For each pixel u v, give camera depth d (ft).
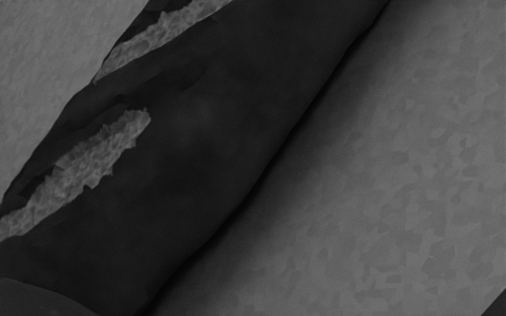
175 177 0.608
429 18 0.646
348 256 0.590
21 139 0.852
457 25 0.630
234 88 0.612
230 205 0.633
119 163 0.613
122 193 0.606
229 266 0.640
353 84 0.656
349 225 0.601
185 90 0.616
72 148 0.640
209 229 0.635
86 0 0.902
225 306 0.625
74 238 0.609
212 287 0.639
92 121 0.641
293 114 0.636
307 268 0.603
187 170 0.609
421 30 0.645
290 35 0.617
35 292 0.218
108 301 0.616
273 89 0.619
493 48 0.604
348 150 0.630
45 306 0.214
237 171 0.622
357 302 0.570
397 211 0.585
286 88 0.624
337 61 0.652
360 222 0.597
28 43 0.926
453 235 0.555
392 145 0.612
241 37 0.610
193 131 0.608
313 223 0.617
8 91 0.905
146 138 0.613
